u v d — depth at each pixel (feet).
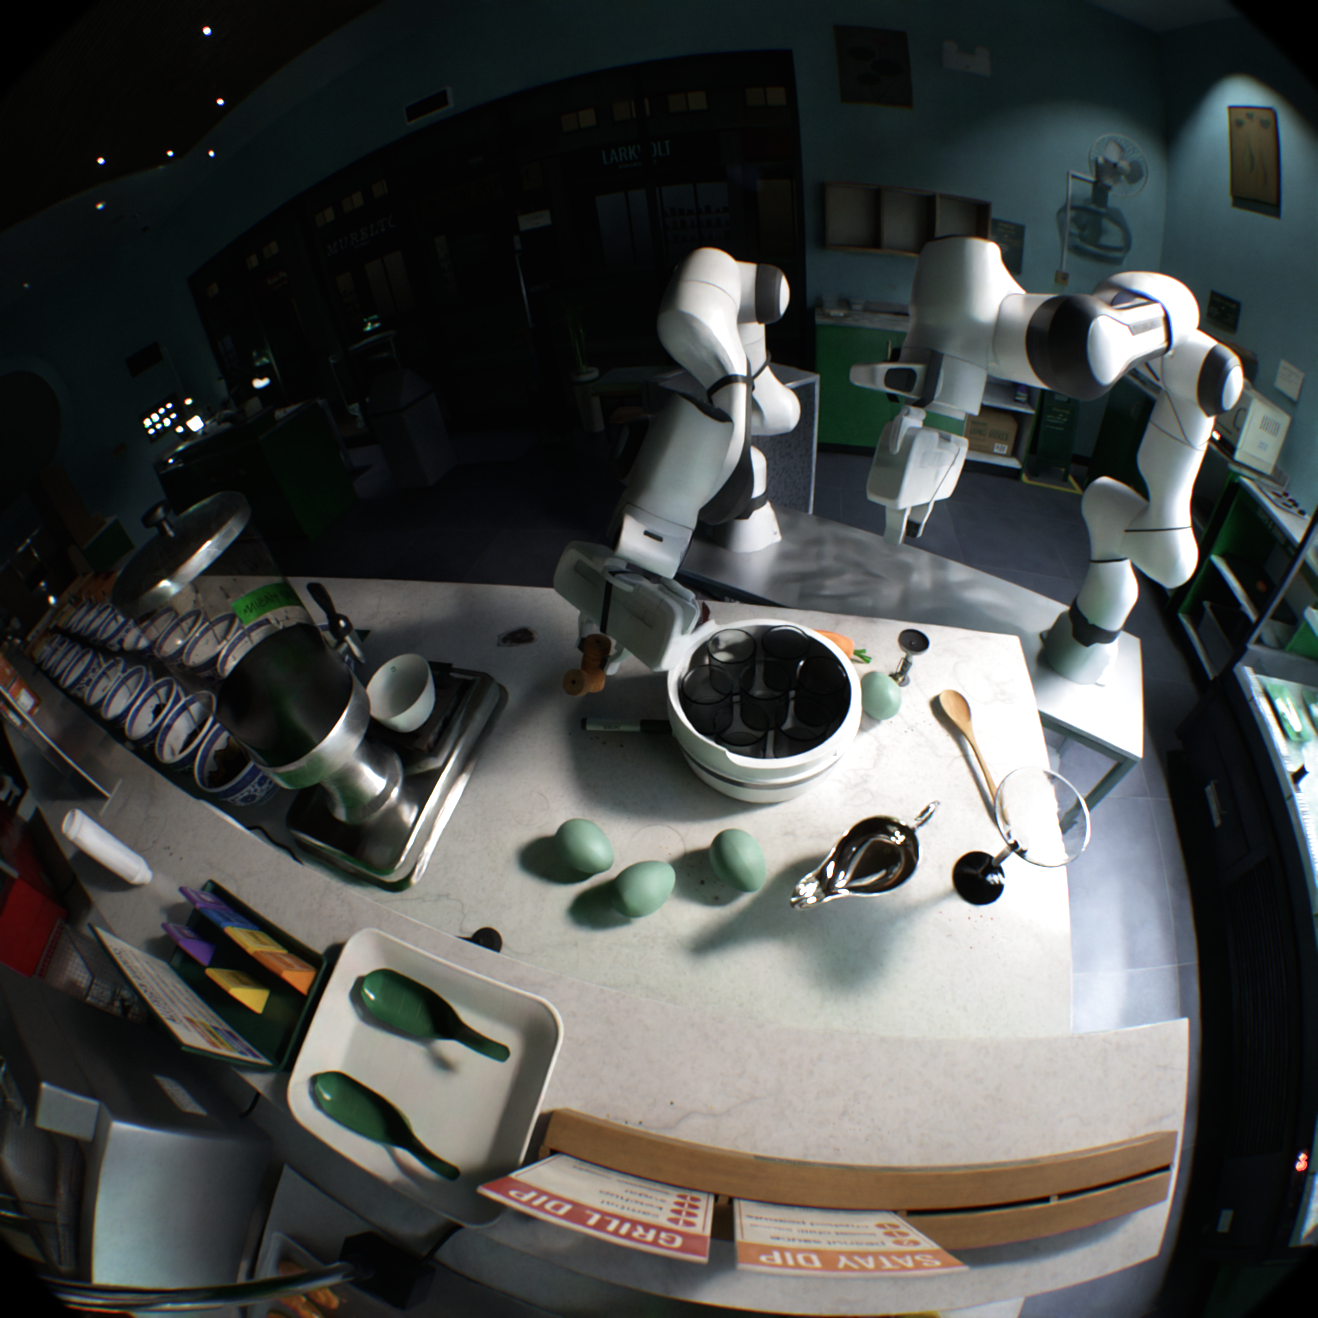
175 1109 0.810
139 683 2.924
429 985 1.074
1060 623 2.860
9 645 3.458
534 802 2.203
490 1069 0.942
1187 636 5.353
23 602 7.576
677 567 1.641
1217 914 3.024
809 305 8.965
